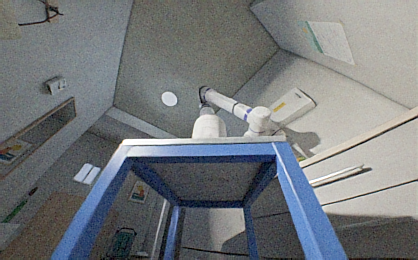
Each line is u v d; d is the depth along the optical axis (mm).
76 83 1169
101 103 1906
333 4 434
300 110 890
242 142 224
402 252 202
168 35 1540
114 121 2305
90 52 1132
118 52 1607
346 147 365
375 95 588
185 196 488
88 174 2574
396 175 255
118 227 2341
